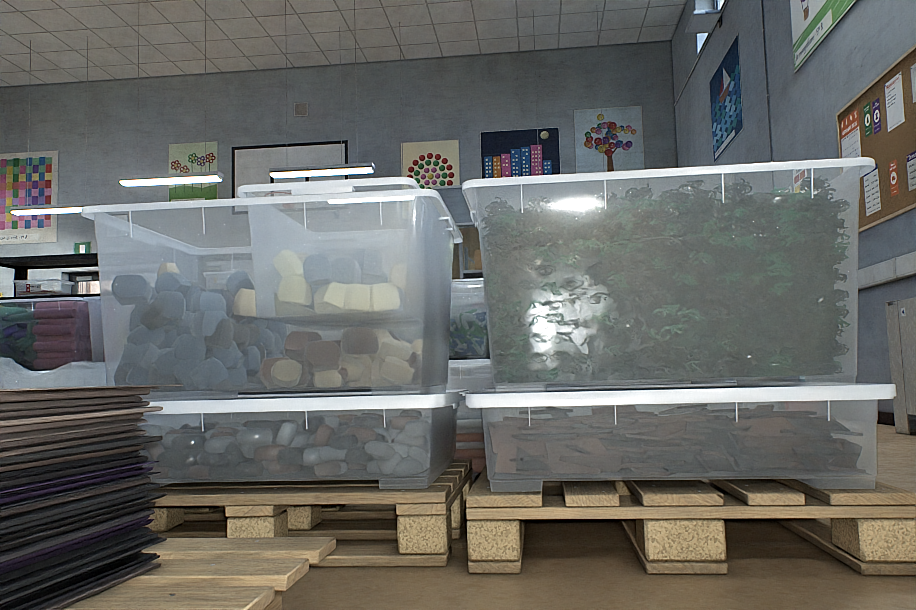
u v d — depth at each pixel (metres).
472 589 1.318
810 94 5.944
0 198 12.520
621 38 11.455
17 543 0.778
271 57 11.793
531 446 1.525
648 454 1.450
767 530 1.744
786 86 6.487
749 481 1.527
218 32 10.922
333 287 1.620
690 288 1.494
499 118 11.748
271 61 11.938
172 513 1.834
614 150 11.502
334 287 1.620
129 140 12.379
